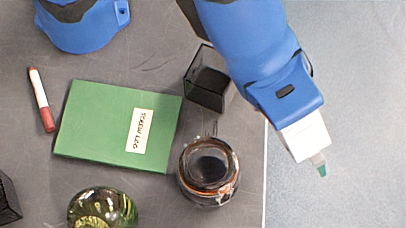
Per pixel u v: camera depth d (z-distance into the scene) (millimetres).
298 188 1909
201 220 1049
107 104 1106
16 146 1120
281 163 1934
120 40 1146
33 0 1092
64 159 1103
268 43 655
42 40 1165
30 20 1178
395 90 1948
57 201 1086
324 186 1901
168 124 1083
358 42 2000
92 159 1084
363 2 2030
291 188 1912
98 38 1127
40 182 1098
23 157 1113
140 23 1150
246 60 674
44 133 1120
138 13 1155
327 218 1877
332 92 1970
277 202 1906
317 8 2044
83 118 1105
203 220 1048
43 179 1099
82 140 1095
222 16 623
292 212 1894
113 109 1102
